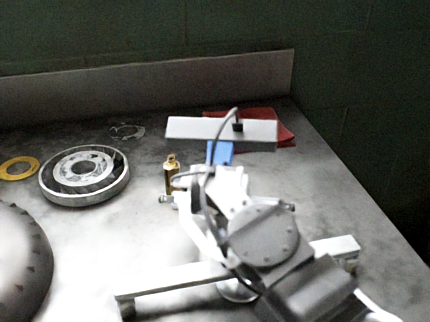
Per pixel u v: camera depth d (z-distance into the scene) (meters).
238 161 0.760
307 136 0.826
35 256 0.525
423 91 1.069
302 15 0.863
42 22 0.756
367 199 0.674
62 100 0.844
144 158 0.768
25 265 0.507
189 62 0.855
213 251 0.383
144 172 0.735
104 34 0.795
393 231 0.616
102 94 0.856
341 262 0.549
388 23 0.920
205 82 0.892
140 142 0.811
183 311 0.510
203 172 0.409
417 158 1.228
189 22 0.818
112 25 0.788
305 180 0.715
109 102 0.870
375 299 0.522
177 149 0.791
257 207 0.384
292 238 0.366
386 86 1.031
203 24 0.827
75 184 0.666
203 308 0.513
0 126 0.848
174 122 0.473
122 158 0.738
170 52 0.849
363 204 0.665
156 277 0.500
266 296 0.356
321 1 0.852
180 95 0.898
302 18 0.867
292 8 0.848
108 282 0.545
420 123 1.139
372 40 0.938
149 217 0.643
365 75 0.995
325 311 0.337
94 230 0.621
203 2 0.800
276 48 0.897
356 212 0.650
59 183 0.673
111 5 0.765
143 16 0.791
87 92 0.845
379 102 1.058
